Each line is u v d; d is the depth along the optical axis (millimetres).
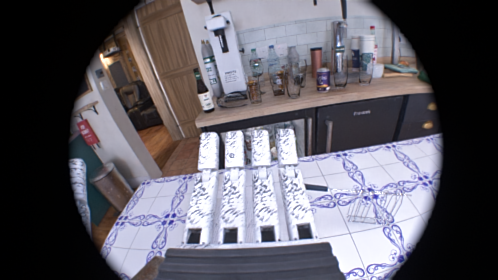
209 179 110
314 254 64
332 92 786
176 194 629
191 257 64
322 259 60
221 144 931
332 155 651
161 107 2521
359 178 528
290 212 93
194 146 2549
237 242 82
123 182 1588
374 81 837
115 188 1488
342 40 891
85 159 1491
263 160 116
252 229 455
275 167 656
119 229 520
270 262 62
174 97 2430
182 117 2619
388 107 813
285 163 115
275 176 614
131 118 3595
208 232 87
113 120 1436
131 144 1634
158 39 1969
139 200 634
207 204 97
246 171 668
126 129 1589
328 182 543
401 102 795
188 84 2325
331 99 753
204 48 958
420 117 820
